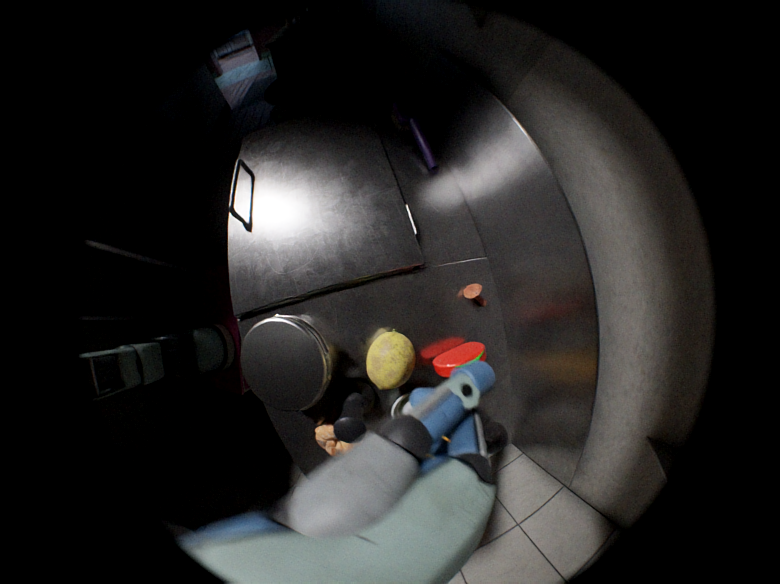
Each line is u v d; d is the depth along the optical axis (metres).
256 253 0.238
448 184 0.320
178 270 0.308
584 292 0.147
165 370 0.189
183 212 0.703
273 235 0.244
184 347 0.252
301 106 0.314
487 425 0.297
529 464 0.273
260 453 0.502
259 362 0.185
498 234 0.275
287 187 0.248
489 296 0.325
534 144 0.129
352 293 0.279
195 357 0.300
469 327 0.315
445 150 0.305
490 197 0.256
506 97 0.122
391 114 0.279
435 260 0.306
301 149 0.252
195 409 0.641
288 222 0.250
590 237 0.132
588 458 0.134
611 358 0.127
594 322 0.138
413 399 0.093
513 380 0.325
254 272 0.237
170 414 0.428
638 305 0.086
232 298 0.228
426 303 0.301
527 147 0.140
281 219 0.247
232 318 0.451
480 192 0.274
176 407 0.493
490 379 0.062
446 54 0.126
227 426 0.715
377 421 0.279
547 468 0.205
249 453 0.490
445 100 0.209
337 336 0.273
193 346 0.299
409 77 0.265
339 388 0.260
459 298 0.312
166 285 0.370
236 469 0.371
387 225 0.280
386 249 0.279
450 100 0.199
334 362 0.271
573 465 0.146
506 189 0.214
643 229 0.061
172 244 0.640
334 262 0.264
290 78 0.299
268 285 0.242
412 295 0.297
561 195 0.134
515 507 0.182
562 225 0.151
